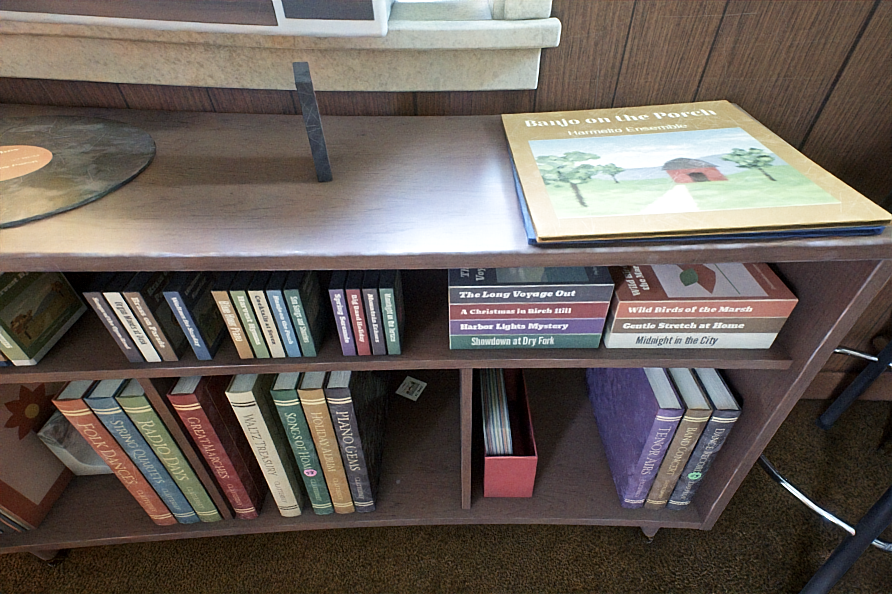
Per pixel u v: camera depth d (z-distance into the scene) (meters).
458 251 0.469
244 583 0.905
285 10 0.584
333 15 0.586
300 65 0.550
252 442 0.701
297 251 0.470
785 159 0.567
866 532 0.713
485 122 0.719
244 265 0.476
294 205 0.537
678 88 0.747
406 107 0.755
